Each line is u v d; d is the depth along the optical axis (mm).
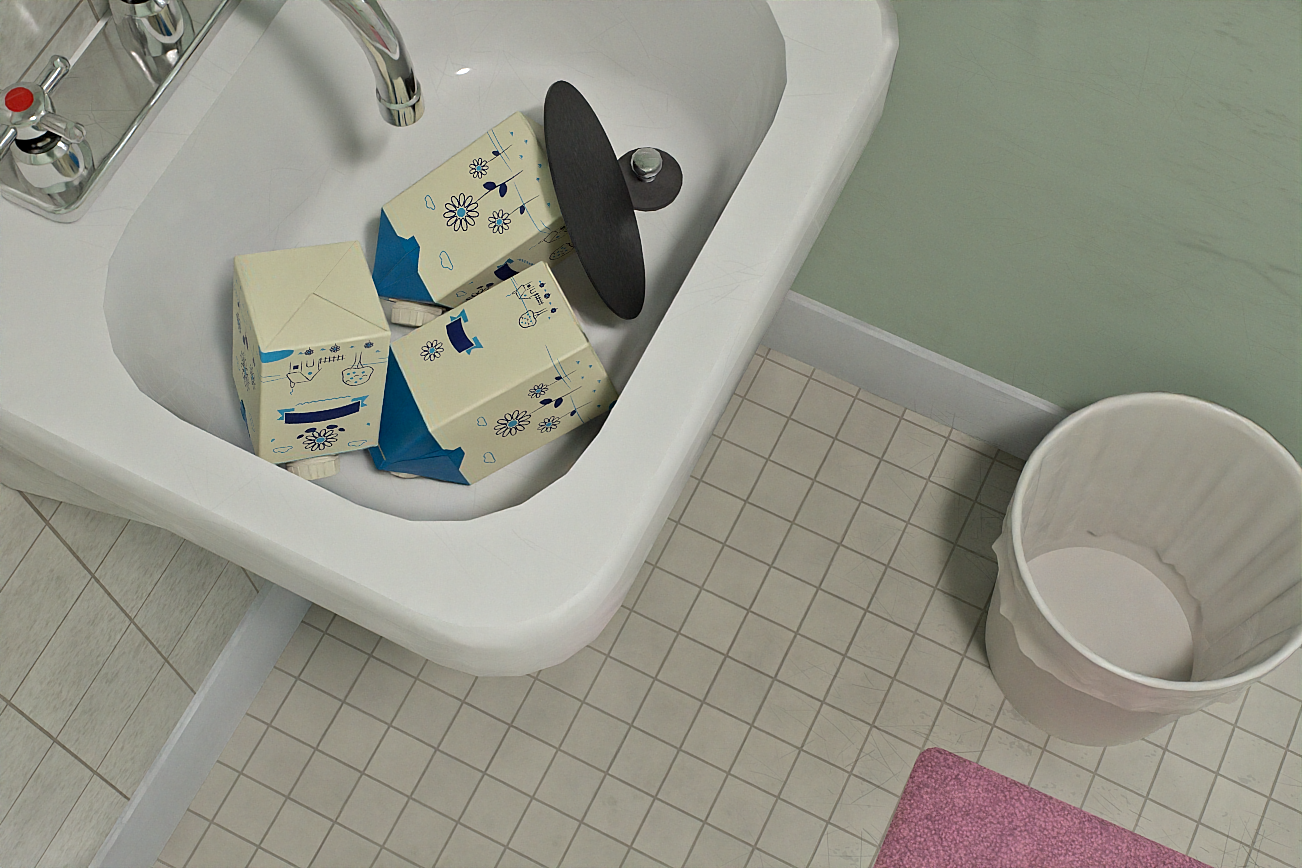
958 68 1351
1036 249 1509
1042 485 1566
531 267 1002
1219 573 1643
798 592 1757
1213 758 1688
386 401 1002
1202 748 1692
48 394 919
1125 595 1751
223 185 1023
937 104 1401
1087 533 1744
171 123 987
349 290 931
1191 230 1387
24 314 938
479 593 874
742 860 1650
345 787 1679
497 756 1691
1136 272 1469
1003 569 1522
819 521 1788
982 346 1690
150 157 978
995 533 1782
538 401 988
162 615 1460
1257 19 1163
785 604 1752
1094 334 1580
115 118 972
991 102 1367
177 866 1650
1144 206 1389
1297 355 1463
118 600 1369
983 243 1539
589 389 1000
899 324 1728
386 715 1708
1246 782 1678
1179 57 1228
